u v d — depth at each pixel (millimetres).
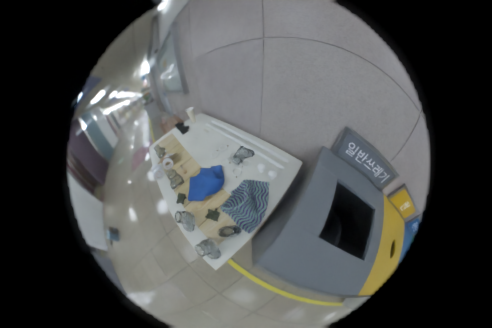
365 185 219
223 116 682
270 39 181
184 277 468
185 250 692
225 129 605
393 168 111
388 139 113
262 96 394
